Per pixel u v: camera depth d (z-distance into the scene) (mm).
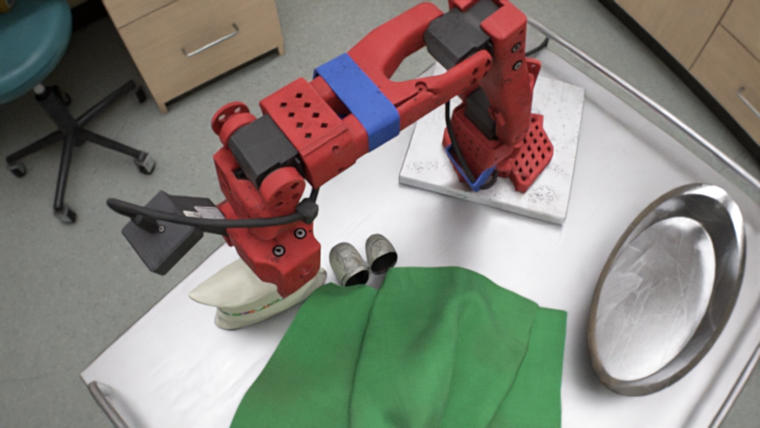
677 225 541
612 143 588
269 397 471
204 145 1666
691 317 499
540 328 501
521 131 423
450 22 332
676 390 472
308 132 293
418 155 567
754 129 1491
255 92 1748
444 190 556
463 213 554
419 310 497
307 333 503
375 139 312
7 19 1188
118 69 1810
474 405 456
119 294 1463
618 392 436
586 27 1856
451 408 462
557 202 541
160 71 1552
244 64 1780
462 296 485
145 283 1477
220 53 1630
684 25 1545
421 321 491
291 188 294
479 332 486
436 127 581
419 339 475
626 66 1779
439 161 563
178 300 520
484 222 550
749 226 542
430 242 542
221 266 534
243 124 302
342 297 512
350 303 513
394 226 550
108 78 1795
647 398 471
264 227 321
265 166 288
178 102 1739
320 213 557
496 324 494
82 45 1869
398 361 465
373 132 305
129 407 475
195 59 1593
